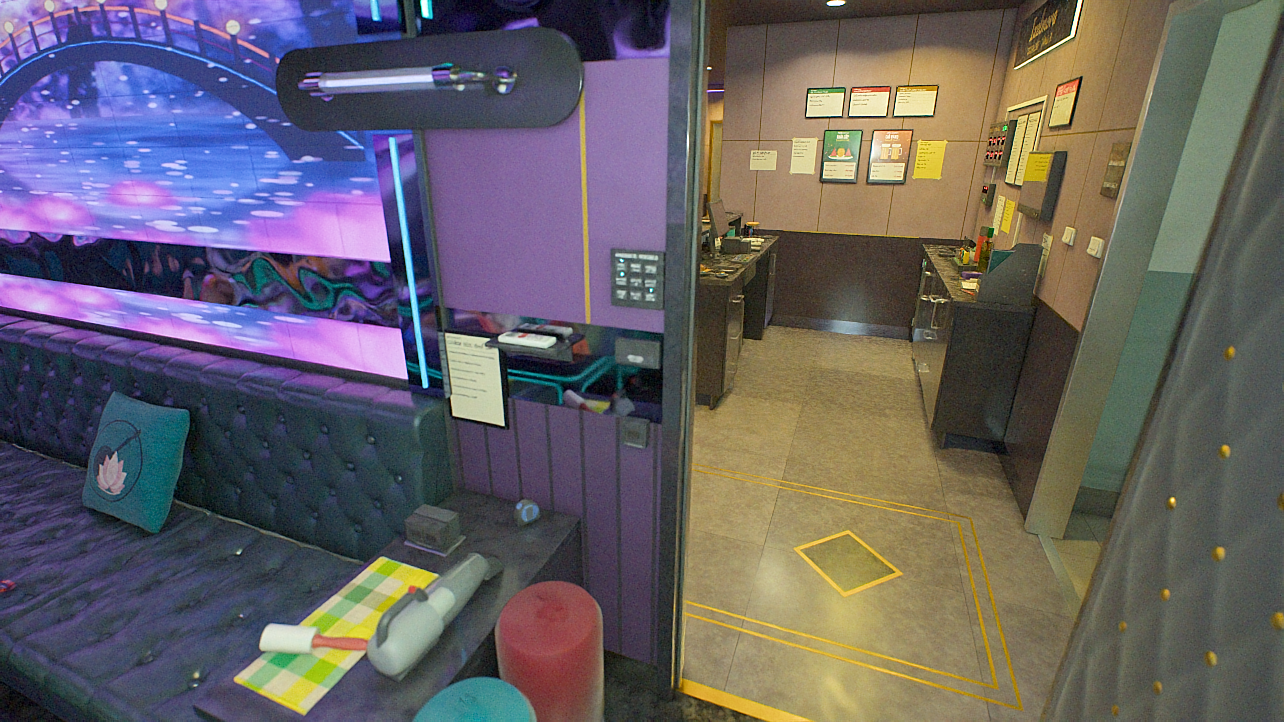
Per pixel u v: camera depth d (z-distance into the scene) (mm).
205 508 2107
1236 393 845
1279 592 728
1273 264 802
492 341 1512
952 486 2961
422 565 1490
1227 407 865
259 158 1706
